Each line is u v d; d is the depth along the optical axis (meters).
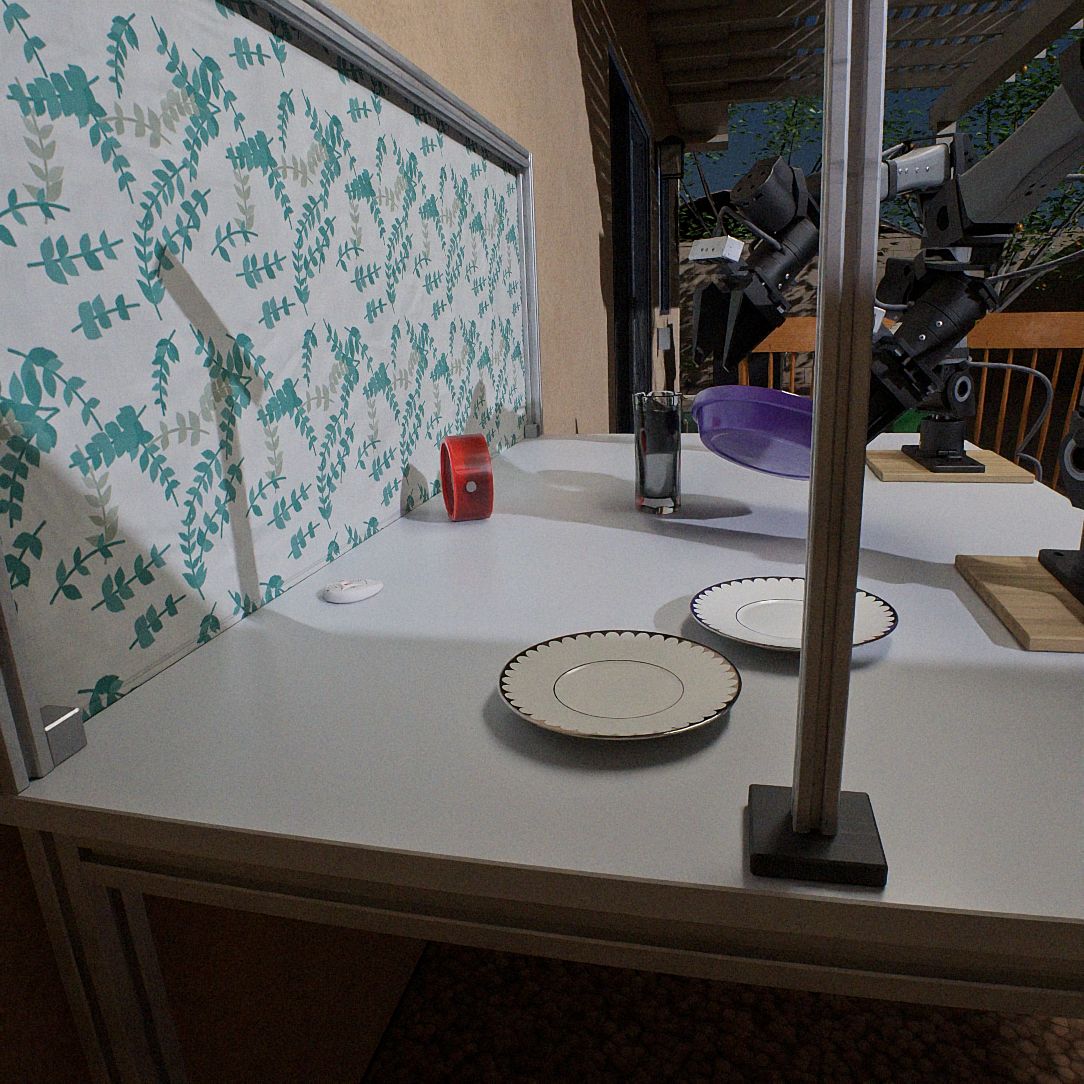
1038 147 0.649
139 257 0.572
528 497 1.141
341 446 0.891
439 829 0.406
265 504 0.745
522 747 0.481
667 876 0.365
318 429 0.839
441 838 0.399
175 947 0.679
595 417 2.863
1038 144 0.648
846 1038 1.092
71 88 0.502
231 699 0.557
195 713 0.538
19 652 0.446
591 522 0.992
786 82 5.853
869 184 0.294
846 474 0.325
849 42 0.283
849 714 0.502
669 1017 1.144
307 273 0.807
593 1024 1.139
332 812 0.423
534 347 1.663
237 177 0.685
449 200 1.209
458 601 0.735
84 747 0.497
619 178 3.947
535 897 0.380
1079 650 0.568
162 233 0.595
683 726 0.461
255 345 0.721
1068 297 9.380
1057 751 0.447
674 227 6.874
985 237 0.759
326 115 0.833
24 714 0.450
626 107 3.796
